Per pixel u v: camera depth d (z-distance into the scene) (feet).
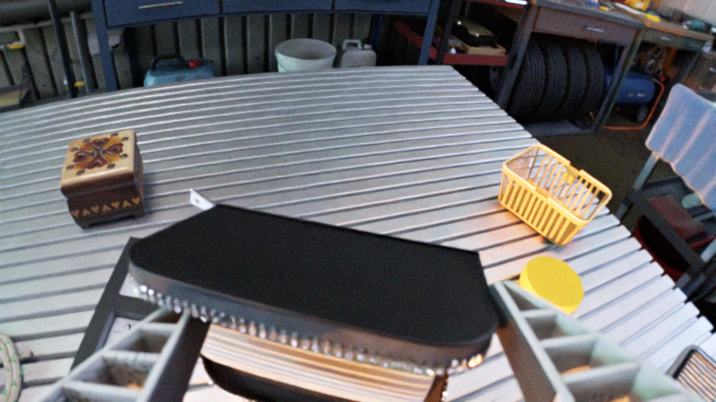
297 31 6.552
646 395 0.244
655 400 0.215
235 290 0.323
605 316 1.708
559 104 7.176
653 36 6.799
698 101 2.595
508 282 0.378
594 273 1.915
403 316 0.318
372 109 2.939
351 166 2.367
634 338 1.660
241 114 2.716
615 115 9.442
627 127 9.007
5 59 4.970
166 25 5.715
